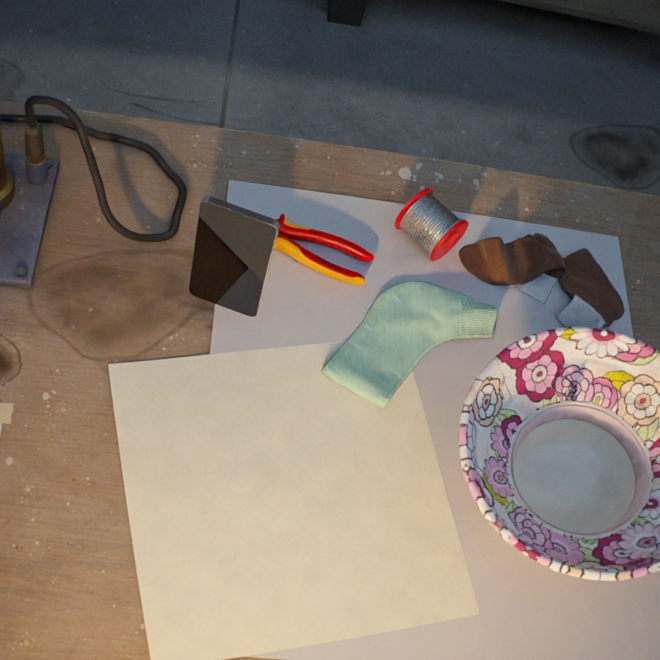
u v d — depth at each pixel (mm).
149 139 1142
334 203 1141
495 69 2633
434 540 954
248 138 1170
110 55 2405
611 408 996
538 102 2599
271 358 1023
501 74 2627
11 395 950
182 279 1054
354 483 969
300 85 2466
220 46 2487
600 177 2501
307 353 1033
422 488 980
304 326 1050
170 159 1132
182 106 2360
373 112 2464
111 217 1031
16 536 881
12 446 924
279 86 2451
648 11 2598
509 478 936
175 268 1059
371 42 2595
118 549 894
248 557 911
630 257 1188
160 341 1011
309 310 1061
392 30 2636
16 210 1045
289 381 1013
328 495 958
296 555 921
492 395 958
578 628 933
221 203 905
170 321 1025
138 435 954
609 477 1011
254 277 980
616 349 995
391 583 924
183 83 2399
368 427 1003
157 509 920
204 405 982
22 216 1043
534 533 896
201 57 2455
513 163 2465
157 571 889
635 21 2561
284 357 1026
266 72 2468
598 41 2785
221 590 891
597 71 2714
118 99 2336
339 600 906
